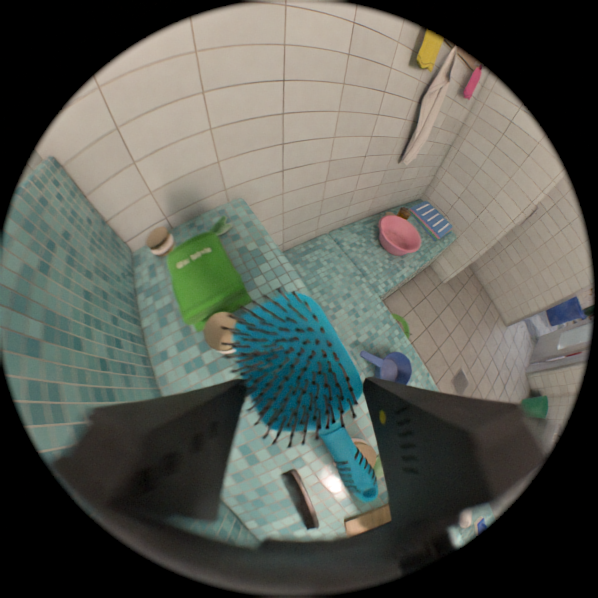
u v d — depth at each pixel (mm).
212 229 478
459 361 1183
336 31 159
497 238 815
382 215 1118
